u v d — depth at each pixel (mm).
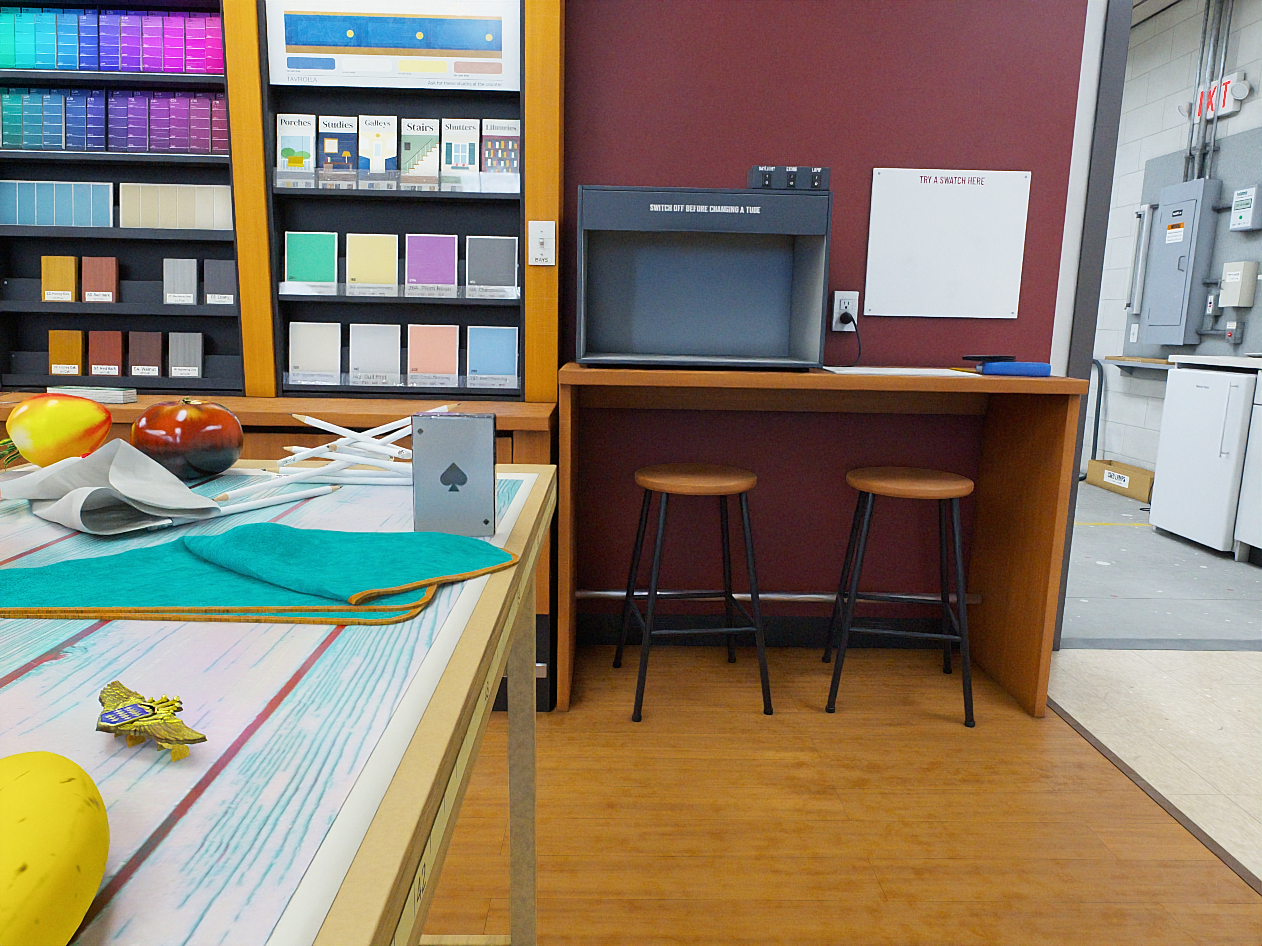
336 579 510
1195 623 3080
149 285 2393
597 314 2523
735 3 2439
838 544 2724
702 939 1457
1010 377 2162
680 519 2701
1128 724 2282
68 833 222
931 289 2577
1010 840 1756
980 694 2449
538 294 2356
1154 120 5448
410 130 2343
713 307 2525
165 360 2429
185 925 233
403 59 2274
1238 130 4710
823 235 2141
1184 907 1563
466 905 1529
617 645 2570
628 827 1774
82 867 219
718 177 2521
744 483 2228
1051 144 2521
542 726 2203
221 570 538
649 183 2521
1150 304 5244
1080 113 2508
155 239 2337
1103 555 3978
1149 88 5505
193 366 2415
